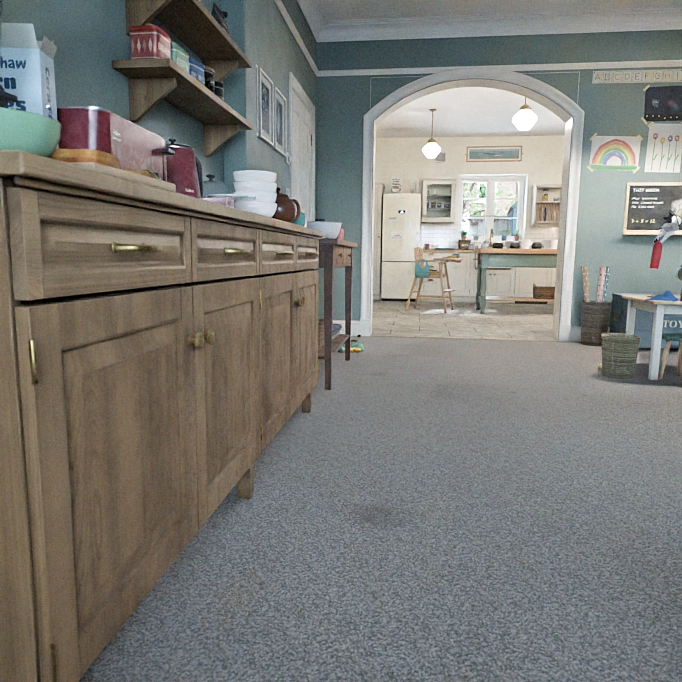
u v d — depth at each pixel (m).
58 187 0.772
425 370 4.060
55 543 0.800
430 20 5.220
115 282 0.939
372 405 3.089
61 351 0.802
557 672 1.111
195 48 2.494
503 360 4.489
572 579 1.434
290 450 2.361
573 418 2.880
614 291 5.446
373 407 3.049
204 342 1.361
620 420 2.854
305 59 4.972
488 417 2.882
